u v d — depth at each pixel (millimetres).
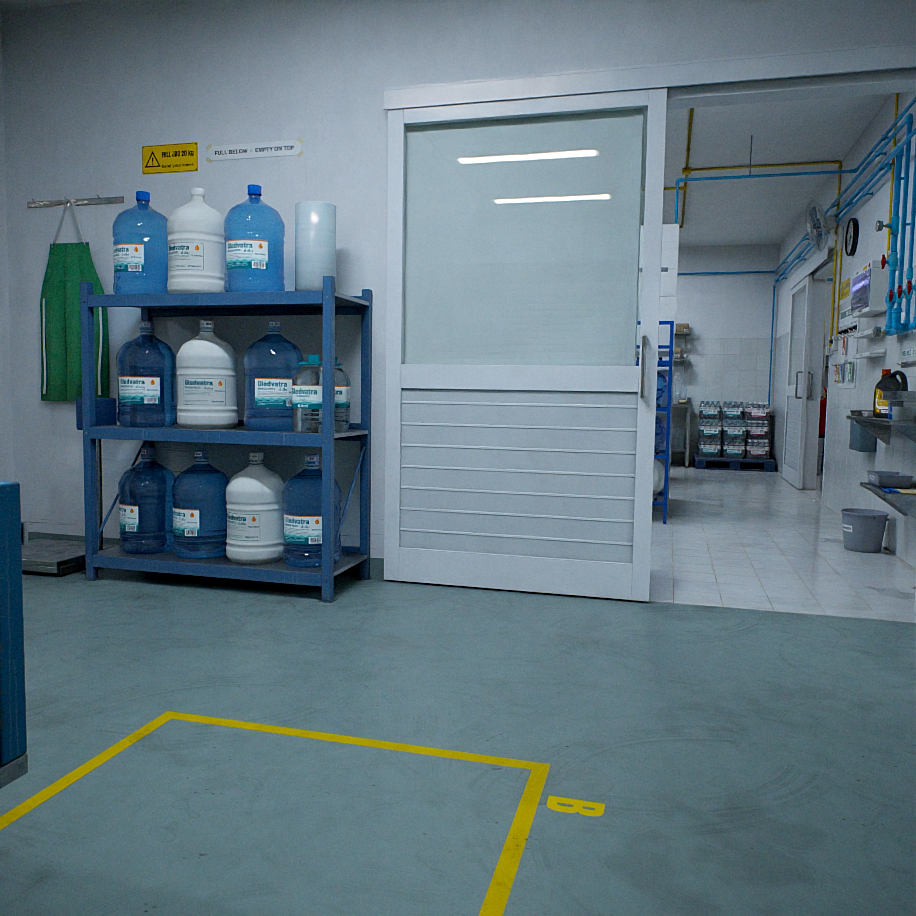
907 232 4588
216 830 1618
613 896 1427
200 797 1747
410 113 3548
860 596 3614
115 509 4172
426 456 3656
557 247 3474
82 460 4204
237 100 3824
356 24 3641
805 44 3161
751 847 1589
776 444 9719
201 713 2197
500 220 3531
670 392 5460
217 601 3349
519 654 2736
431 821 1666
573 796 1779
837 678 2553
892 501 4019
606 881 1471
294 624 3040
